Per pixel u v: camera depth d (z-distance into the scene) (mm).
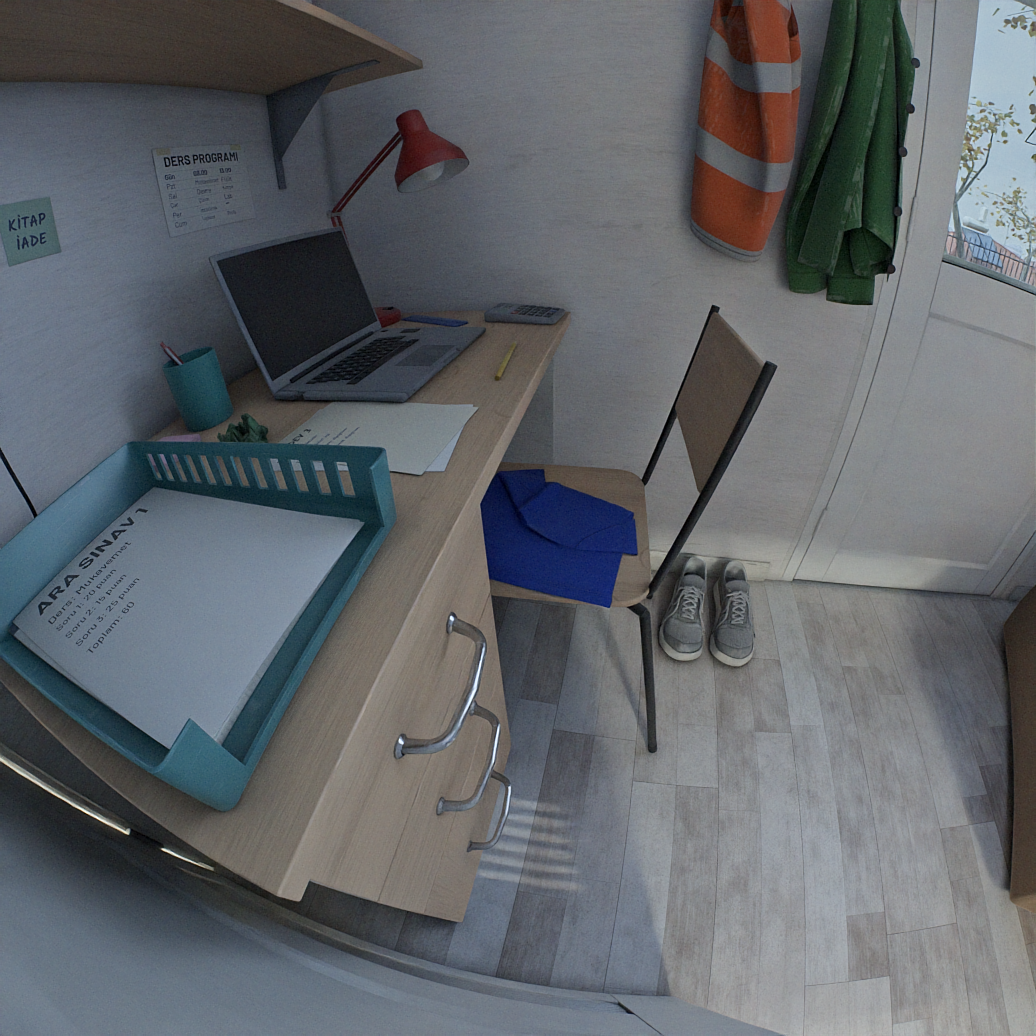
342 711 224
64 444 409
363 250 928
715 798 782
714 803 773
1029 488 836
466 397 547
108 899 174
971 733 749
